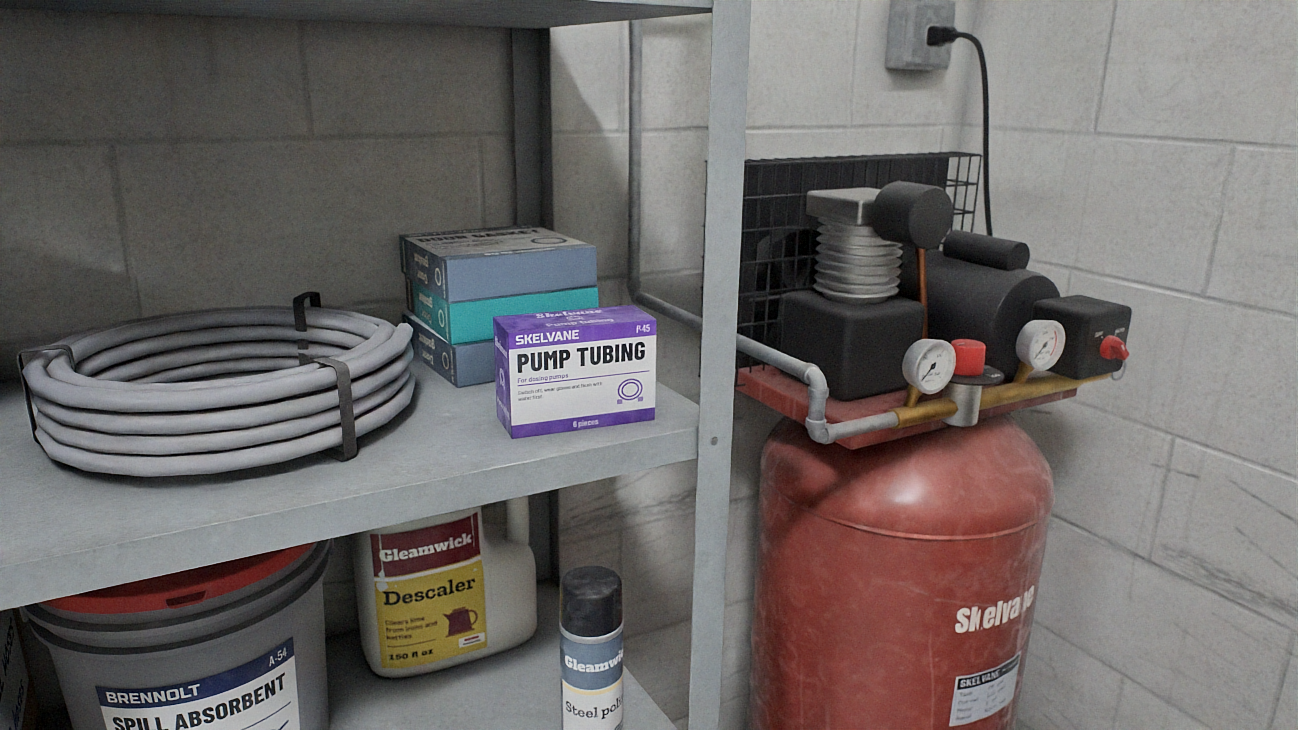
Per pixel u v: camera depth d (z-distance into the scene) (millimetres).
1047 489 1144
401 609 1094
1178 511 1299
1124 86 1283
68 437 709
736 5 741
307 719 964
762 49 1308
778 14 1305
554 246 983
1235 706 1266
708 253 795
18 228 934
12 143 913
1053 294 1171
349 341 936
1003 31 1445
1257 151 1142
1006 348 1155
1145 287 1296
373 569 1072
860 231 1081
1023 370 1075
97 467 700
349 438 755
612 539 1422
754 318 1264
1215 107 1179
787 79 1344
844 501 1105
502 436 819
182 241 1012
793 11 1316
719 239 797
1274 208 1134
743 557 1572
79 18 911
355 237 1102
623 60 1208
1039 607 1540
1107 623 1428
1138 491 1350
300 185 1055
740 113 772
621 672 929
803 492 1146
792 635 1208
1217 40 1166
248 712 889
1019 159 1452
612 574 916
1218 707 1288
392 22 1021
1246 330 1184
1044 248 1434
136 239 989
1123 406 1352
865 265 1089
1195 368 1249
